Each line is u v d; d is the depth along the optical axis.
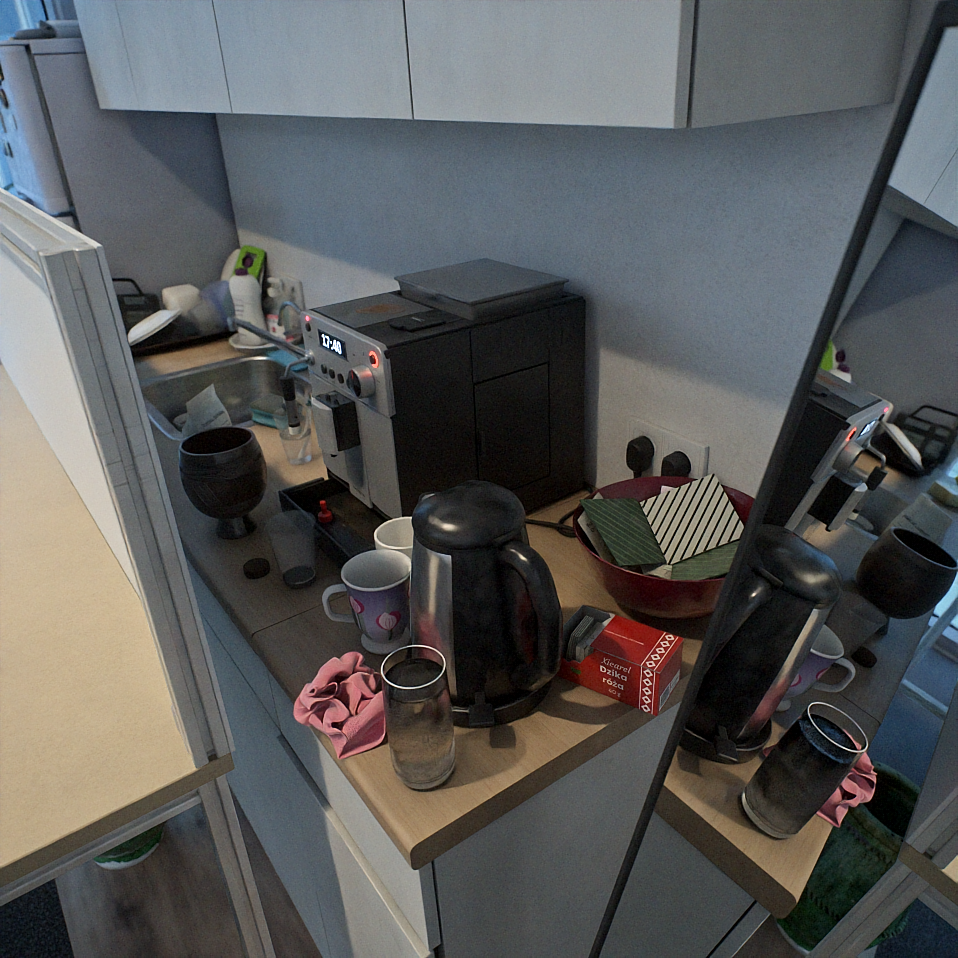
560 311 1.164
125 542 0.775
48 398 1.409
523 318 1.128
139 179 2.234
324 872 1.133
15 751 0.928
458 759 0.835
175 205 2.312
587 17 0.662
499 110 0.789
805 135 0.862
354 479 1.225
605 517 1.056
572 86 0.700
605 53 0.658
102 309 0.666
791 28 0.659
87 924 1.668
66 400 1.179
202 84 1.434
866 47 0.723
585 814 0.918
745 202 0.947
